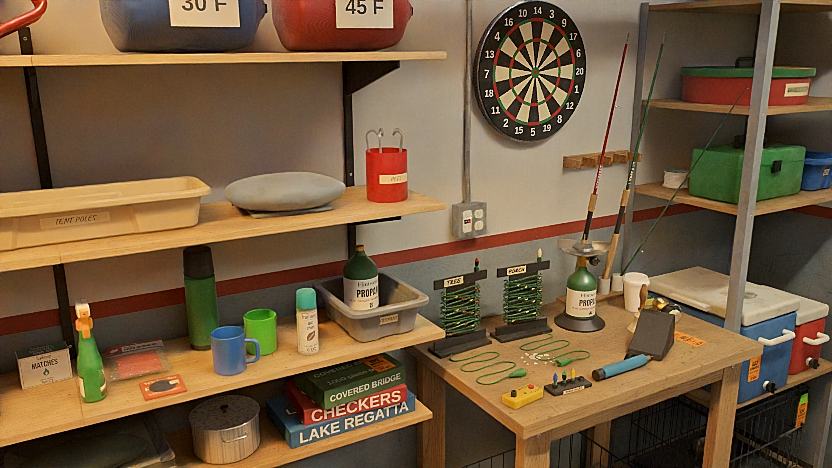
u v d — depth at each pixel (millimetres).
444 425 2295
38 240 1383
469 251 2265
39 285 1639
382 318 1784
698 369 1992
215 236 1481
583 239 2391
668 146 2637
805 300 2635
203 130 1751
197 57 1382
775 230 2862
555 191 2397
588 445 2735
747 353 2102
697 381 2075
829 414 2702
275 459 1741
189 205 1505
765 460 2629
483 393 1842
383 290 2018
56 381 1587
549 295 2493
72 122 1598
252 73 1782
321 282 1949
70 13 1548
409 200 1790
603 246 2226
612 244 2478
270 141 1846
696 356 2053
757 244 2942
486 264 2313
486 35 2075
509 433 2546
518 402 1756
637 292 2368
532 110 2218
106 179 1662
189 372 1626
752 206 2150
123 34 1370
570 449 2585
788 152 2308
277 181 1623
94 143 1631
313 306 1690
